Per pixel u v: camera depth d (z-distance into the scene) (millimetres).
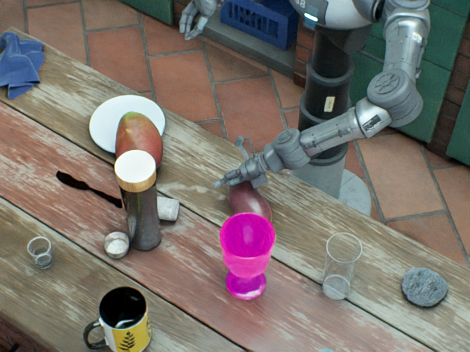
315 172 2317
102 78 2029
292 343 1627
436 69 2749
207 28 3368
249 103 3208
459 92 2791
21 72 2009
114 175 1861
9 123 1948
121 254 1725
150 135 1788
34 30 3436
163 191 1836
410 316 1660
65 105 1979
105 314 1578
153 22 3463
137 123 1781
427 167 3032
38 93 2001
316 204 1816
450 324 1650
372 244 1757
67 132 1931
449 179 3000
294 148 1651
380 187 2980
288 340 1631
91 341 1629
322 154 2268
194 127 1940
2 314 1686
